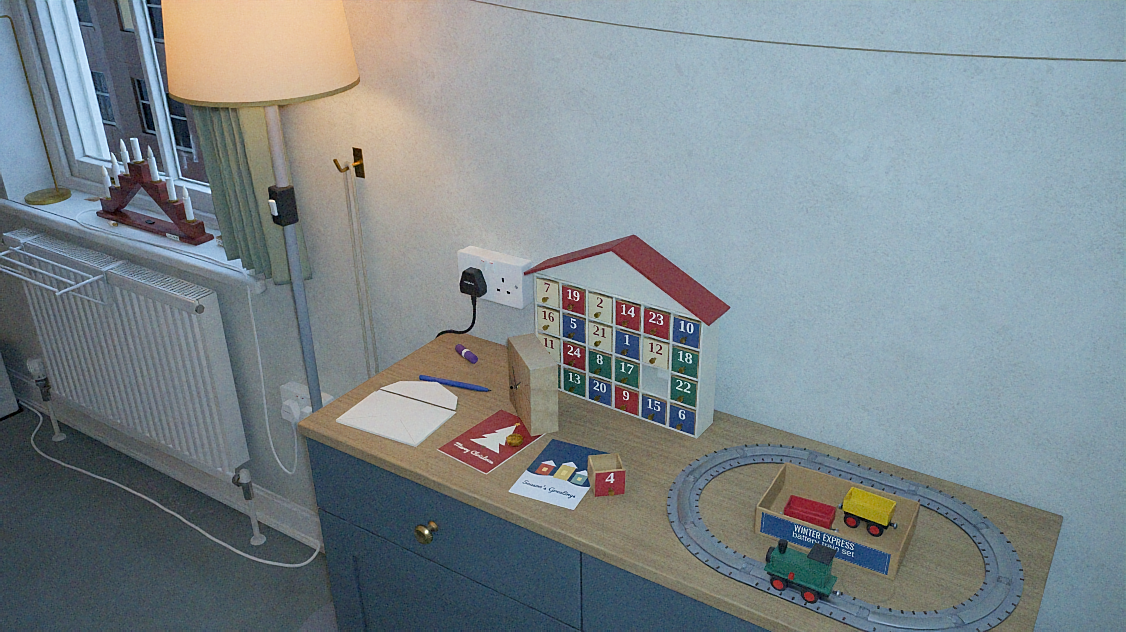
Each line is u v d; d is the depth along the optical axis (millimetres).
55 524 2533
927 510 1312
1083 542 1314
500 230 1687
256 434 2420
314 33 1453
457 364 1706
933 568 1206
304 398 2169
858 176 1288
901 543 1184
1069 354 1226
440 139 1682
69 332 2593
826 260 1362
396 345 1972
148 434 2567
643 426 1513
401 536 1510
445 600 1526
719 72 1341
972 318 1278
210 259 2246
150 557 2408
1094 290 1179
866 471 1381
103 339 2500
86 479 2715
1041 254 1197
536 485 1373
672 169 1444
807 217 1353
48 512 2580
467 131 1640
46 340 2685
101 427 2874
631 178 1492
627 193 1507
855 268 1343
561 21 1451
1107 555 1302
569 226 1597
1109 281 1165
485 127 1615
